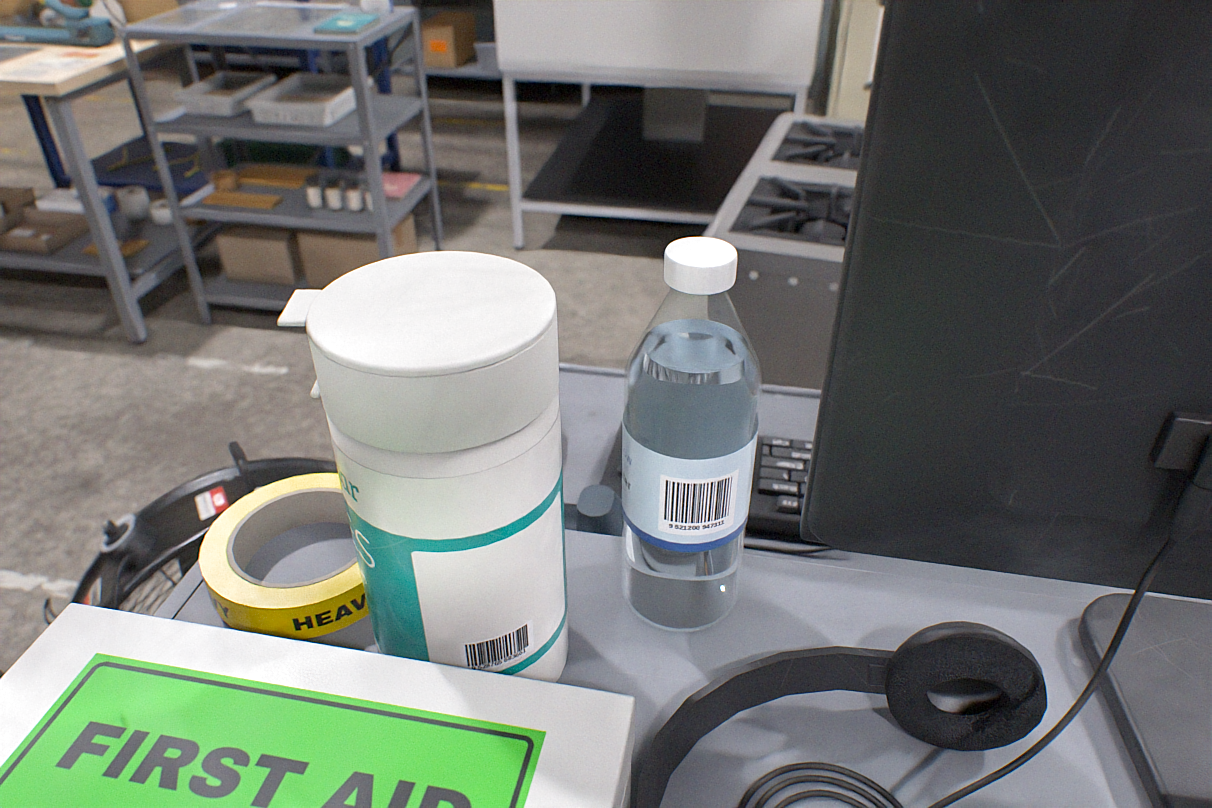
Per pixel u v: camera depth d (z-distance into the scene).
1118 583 0.355
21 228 3.421
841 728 0.428
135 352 3.066
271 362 3.012
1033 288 0.275
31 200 3.617
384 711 0.343
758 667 0.417
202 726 0.338
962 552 0.356
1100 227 0.260
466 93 5.632
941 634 0.393
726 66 3.152
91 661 0.363
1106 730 0.427
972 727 0.408
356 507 0.363
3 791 0.316
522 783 0.319
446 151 4.743
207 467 2.550
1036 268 0.271
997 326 0.286
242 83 3.056
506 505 0.355
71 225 3.318
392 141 4.109
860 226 0.302
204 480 1.412
